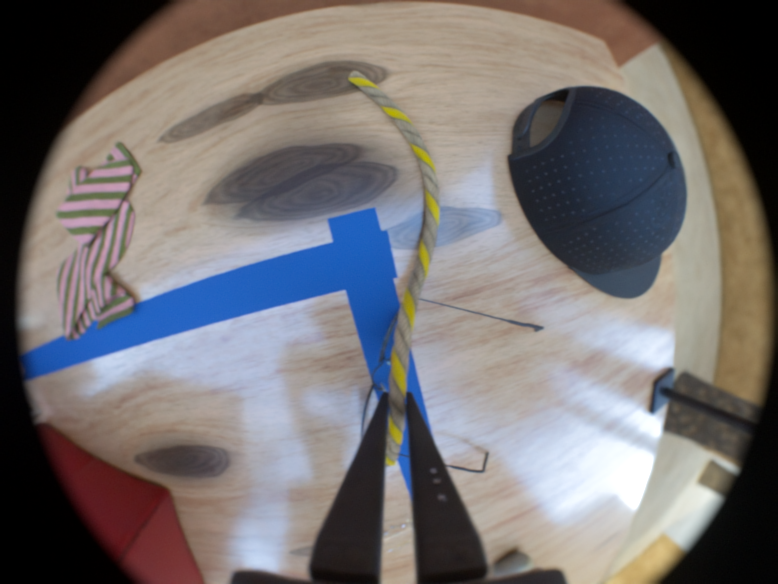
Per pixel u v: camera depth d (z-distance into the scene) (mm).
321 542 64
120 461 193
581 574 373
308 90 186
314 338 214
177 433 204
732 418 163
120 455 193
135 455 197
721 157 1100
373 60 190
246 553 231
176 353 197
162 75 154
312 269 208
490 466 258
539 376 252
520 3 319
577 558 346
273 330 209
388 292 218
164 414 200
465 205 220
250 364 209
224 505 219
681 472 1788
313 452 226
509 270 232
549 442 268
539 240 234
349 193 205
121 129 155
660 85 1117
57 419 169
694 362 1464
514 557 275
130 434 194
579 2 280
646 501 1668
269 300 205
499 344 240
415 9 185
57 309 162
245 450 216
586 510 311
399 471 241
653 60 1085
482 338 236
